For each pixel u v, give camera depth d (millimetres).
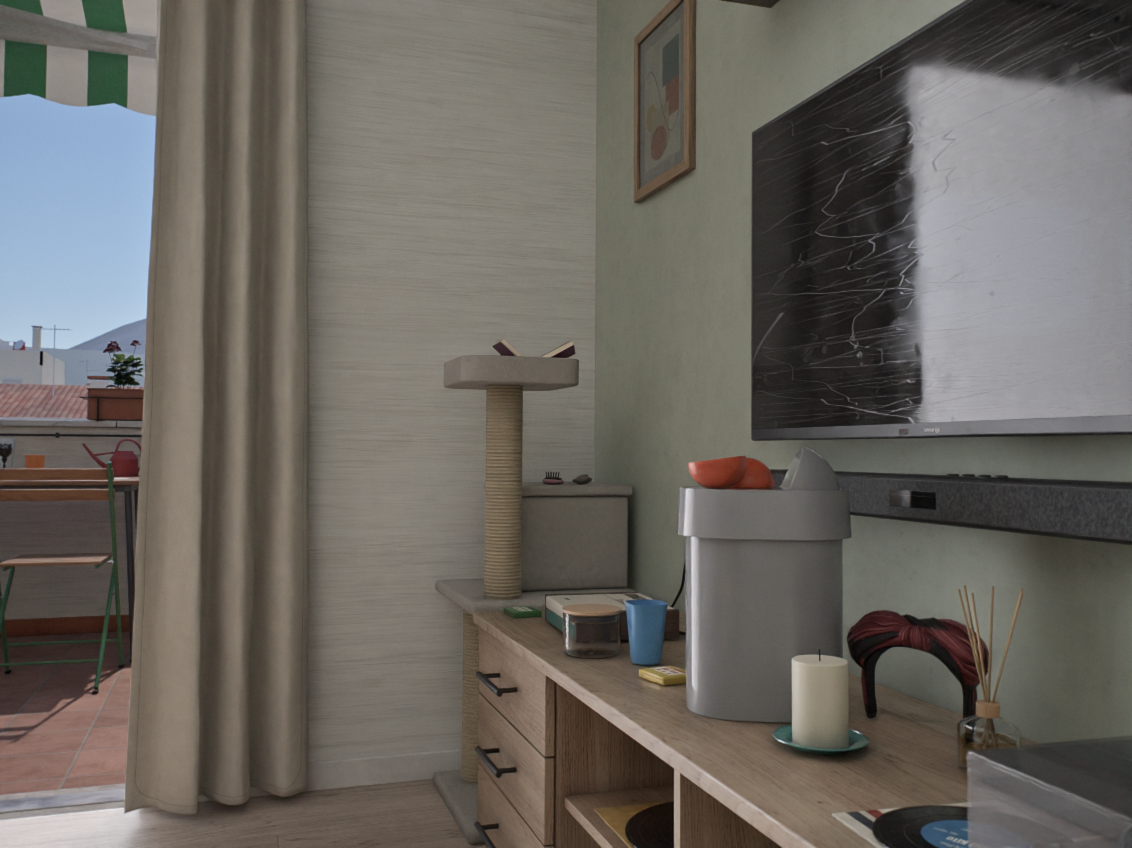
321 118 2683
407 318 2735
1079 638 1228
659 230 2468
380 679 2682
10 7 3142
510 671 1945
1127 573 1165
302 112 2545
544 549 2468
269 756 2521
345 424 2676
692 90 2281
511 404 2339
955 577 1438
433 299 2759
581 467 2873
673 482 2362
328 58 2694
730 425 2096
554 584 2473
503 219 2827
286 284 2513
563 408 2862
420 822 2394
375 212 2718
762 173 1826
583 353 2886
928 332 1381
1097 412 1110
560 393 2861
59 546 4808
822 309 1630
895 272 1452
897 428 1442
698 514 1351
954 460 1444
